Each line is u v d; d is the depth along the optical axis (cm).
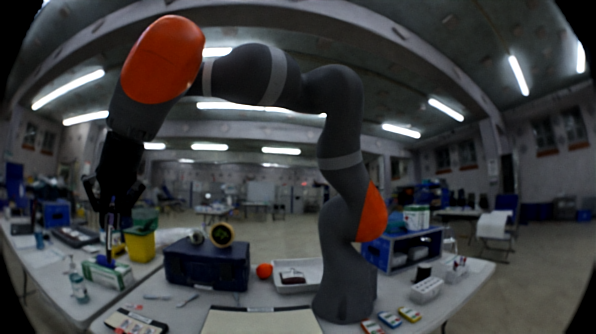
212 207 335.7
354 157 43.9
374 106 512.2
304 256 297.2
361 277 46.4
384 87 400.2
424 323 31.7
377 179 1268.9
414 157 851.4
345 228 48.9
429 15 149.6
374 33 174.1
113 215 17.9
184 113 549.3
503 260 120.5
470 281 43.7
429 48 206.1
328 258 51.4
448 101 386.5
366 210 45.3
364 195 45.2
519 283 57.6
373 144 788.4
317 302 49.5
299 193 1039.2
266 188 795.1
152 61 13.4
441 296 42.6
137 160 18.8
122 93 12.8
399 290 56.4
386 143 809.4
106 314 17.1
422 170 830.1
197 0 118.1
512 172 187.7
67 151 330.7
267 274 72.5
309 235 471.1
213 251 63.4
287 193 1011.3
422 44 200.8
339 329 38.3
